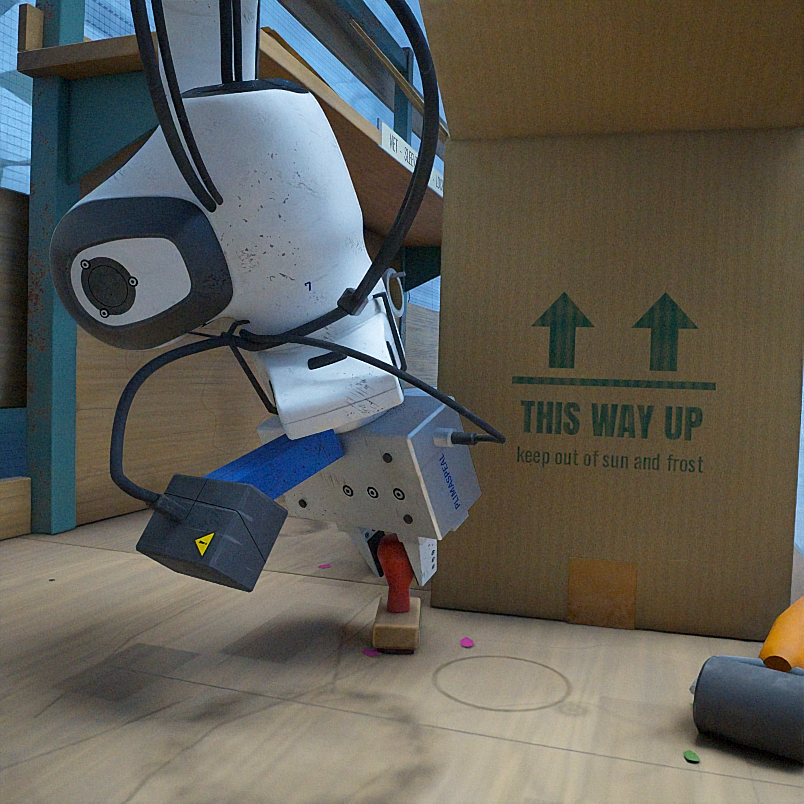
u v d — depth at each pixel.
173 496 0.406
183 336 0.439
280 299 0.412
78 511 0.840
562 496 0.565
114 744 0.364
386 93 1.893
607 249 0.550
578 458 0.561
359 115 0.938
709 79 0.491
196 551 0.371
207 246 0.397
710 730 0.379
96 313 0.415
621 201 0.547
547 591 0.570
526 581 0.574
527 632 0.544
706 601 0.540
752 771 0.354
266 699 0.422
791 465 0.523
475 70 0.515
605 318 0.553
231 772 0.343
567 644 0.522
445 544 0.590
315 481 0.493
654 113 0.523
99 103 0.778
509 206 0.568
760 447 0.527
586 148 0.551
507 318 0.572
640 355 0.547
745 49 0.467
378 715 0.406
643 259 0.544
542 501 0.569
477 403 0.580
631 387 0.549
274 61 0.734
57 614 0.549
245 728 0.386
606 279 0.552
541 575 0.571
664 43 0.472
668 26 0.461
